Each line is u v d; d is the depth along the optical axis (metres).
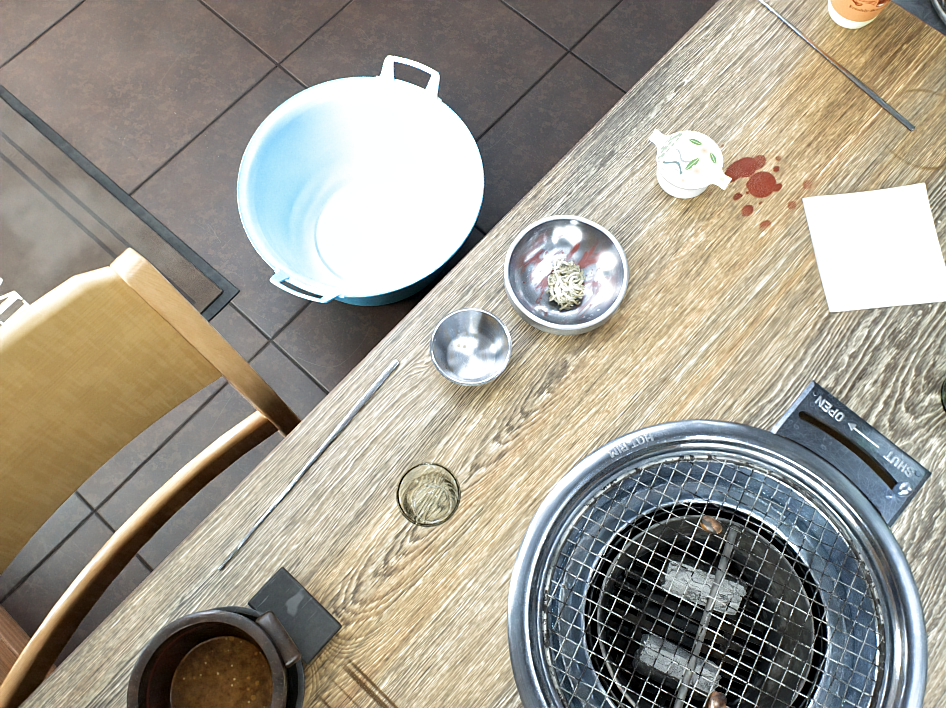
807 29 0.914
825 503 0.775
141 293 0.722
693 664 0.757
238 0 1.806
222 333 1.583
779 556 0.783
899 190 0.849
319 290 1.406
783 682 0.776
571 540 0.795
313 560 0.753
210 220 1.653
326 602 0.743
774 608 0.826
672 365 0.803
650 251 0.839
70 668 0.729
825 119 0.881
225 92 1.739
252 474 0.777
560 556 0.767
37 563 1.462
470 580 0.747
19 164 1.686
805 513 0.792
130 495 1.495
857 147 0.871
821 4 0.923
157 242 1.632
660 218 0.849
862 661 0.755
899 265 0.829
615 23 1.778
